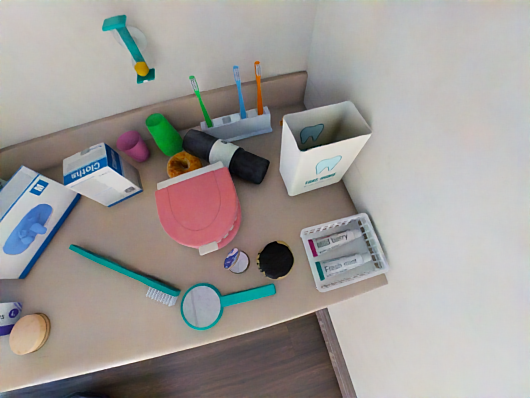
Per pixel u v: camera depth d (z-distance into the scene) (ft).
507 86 0.474
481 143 0.577
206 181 1.281
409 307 1.137
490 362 0.686
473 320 0.733
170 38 1.185
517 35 0.422
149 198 1.579
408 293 1.121
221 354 3.449
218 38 1.273
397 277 1.198
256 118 1.649
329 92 1.437
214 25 1.193
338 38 1.135
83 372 1.103
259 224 1.483
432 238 0.867
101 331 1.198
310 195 1.568
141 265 1.371
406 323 1.197
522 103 0.453
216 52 1.355
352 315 2.149
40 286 1.305
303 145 1.447
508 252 0.568
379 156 1.102
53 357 1.129
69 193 1.483
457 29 0.545
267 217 1.503
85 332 1.193
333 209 1.520
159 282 1.299
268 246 1.380
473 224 0.665
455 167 0.684
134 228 1.480
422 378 1.134
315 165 1.198
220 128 1.629
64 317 1.227
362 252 1.378
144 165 1.706
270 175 1.643
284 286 1.311
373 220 1.327
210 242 1.138
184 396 3.177
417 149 0.834
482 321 0.695
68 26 0.959
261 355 3.439
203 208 1.208
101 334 1.190
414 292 1.066
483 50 0.500
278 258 1.340
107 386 3.214
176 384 3.250
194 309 1.236
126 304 1.267
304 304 1.264
